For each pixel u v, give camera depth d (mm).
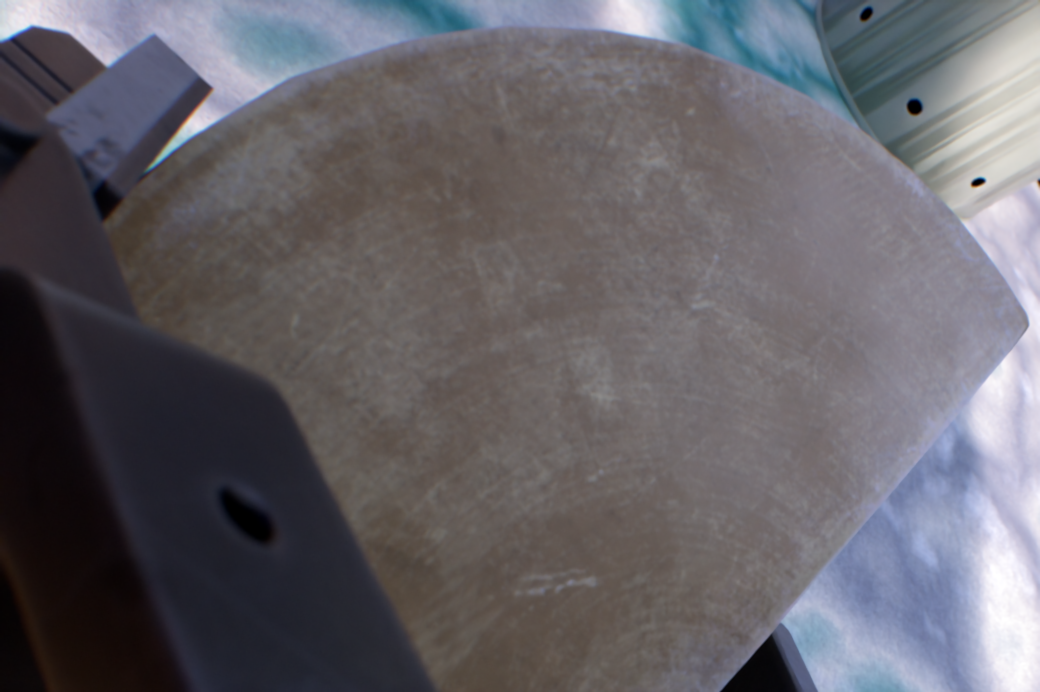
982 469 590
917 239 123
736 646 111
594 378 101
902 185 121
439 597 94
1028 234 804
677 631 108
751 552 112
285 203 85
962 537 553
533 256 98
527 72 96
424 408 93
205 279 82
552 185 98
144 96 67
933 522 538
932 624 504
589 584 102
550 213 98
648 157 104
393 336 91
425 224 92
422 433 93
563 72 98
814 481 116
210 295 82
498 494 97
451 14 380
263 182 84
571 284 100
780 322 113
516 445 98
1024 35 572
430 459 93
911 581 503
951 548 542
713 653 110
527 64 96
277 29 313
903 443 122
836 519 118
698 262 107
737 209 109
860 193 118
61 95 65
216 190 82
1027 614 570
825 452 116
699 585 109
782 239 112
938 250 125
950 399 126
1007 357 690
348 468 89
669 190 105
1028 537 613
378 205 89
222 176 82
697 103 106
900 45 603
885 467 121
